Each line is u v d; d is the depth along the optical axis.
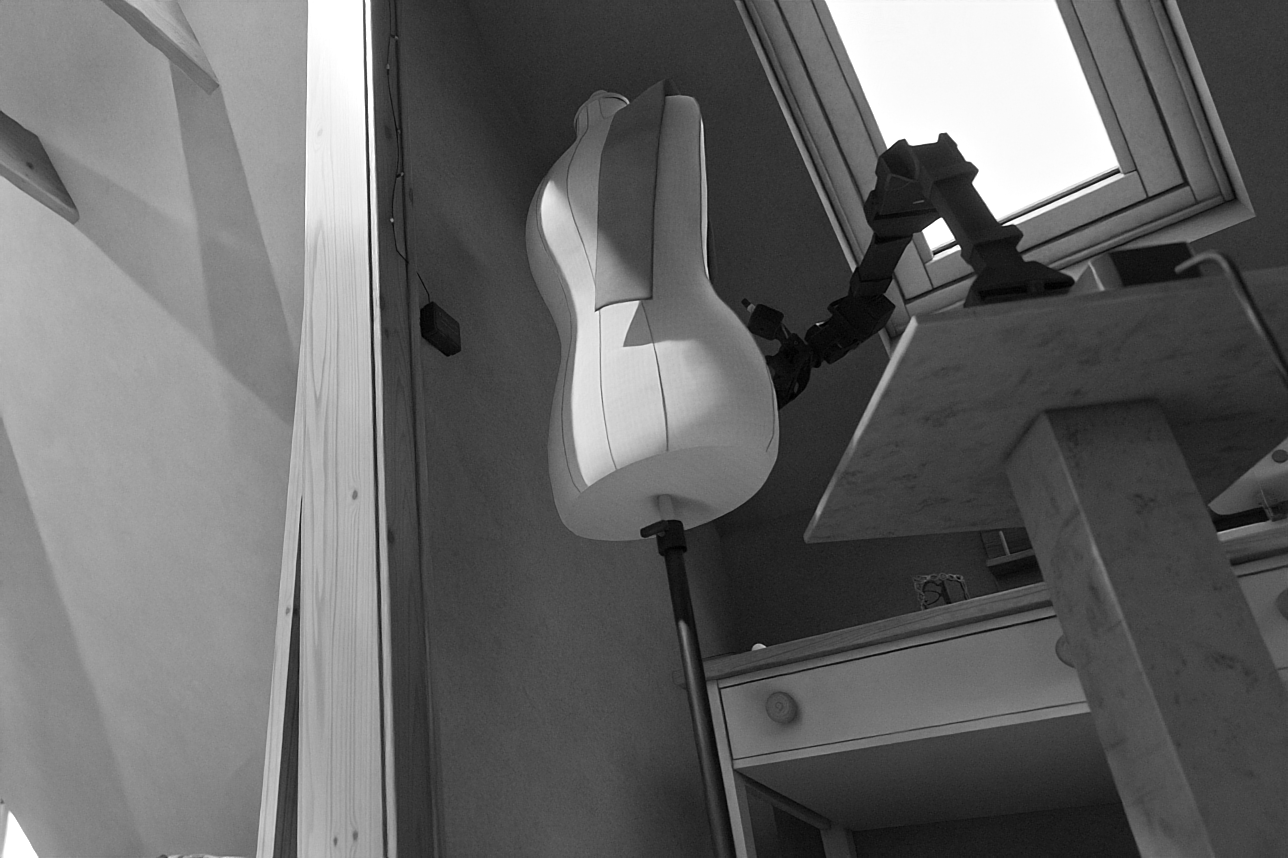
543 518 1.626
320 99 1.696
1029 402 0.964
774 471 2.148
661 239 1.410
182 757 3.678
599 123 1.598
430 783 1.151
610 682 1.626
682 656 1.252
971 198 1.187
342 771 1.157
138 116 2.646
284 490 2.899
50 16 2.666
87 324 3.050
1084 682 0.941
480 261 1.749
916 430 1.013
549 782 1.388
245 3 2.358
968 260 1.147
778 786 1.601
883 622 1.412
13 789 4.436
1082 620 0.936
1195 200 1.714
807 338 1.576
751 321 1.620
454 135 1.833
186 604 3.326
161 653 3.499
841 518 1.176
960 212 1.176
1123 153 1.752
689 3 1.886
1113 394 0.948
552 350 1.870
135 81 2.607
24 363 3.271
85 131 2.758
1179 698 0.839
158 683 3.577
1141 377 0.924
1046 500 0.979
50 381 3.240
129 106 2.648
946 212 1.193
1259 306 0.835
